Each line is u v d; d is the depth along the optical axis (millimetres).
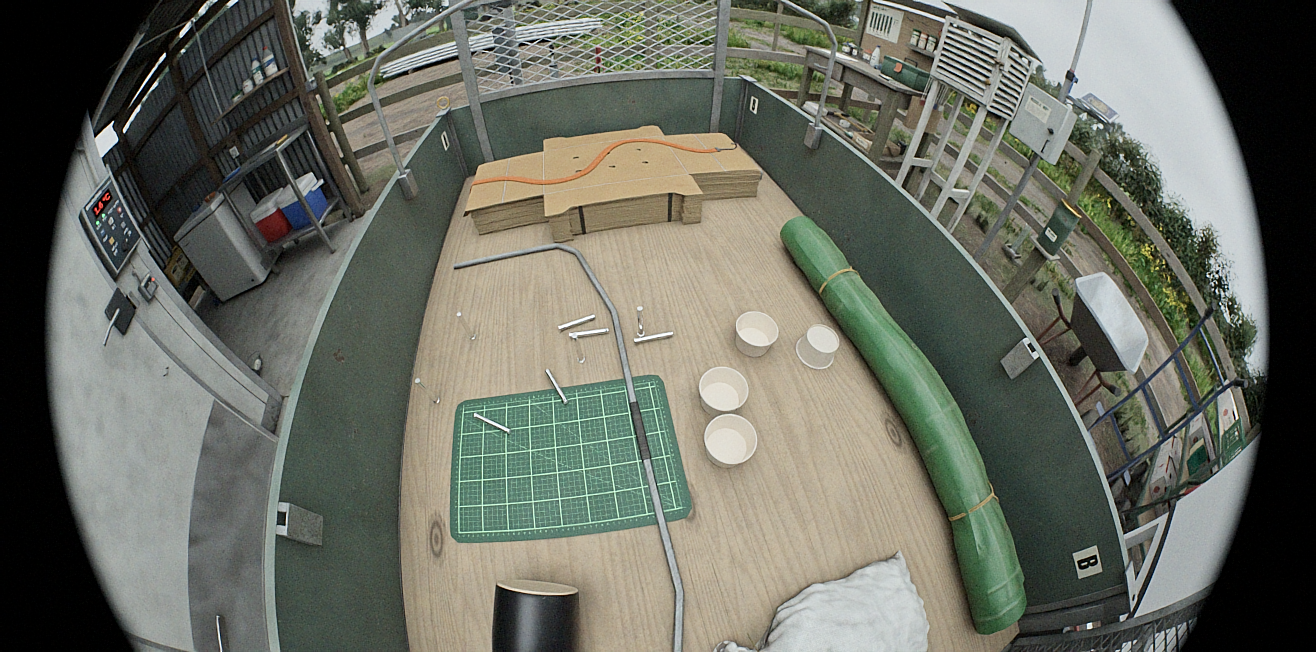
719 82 1230
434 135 965
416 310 804
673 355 779
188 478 457
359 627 304
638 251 987
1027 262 1208
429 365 751
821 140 926
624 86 1183
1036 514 390
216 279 1437
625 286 904
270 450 973
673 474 620
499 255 960
